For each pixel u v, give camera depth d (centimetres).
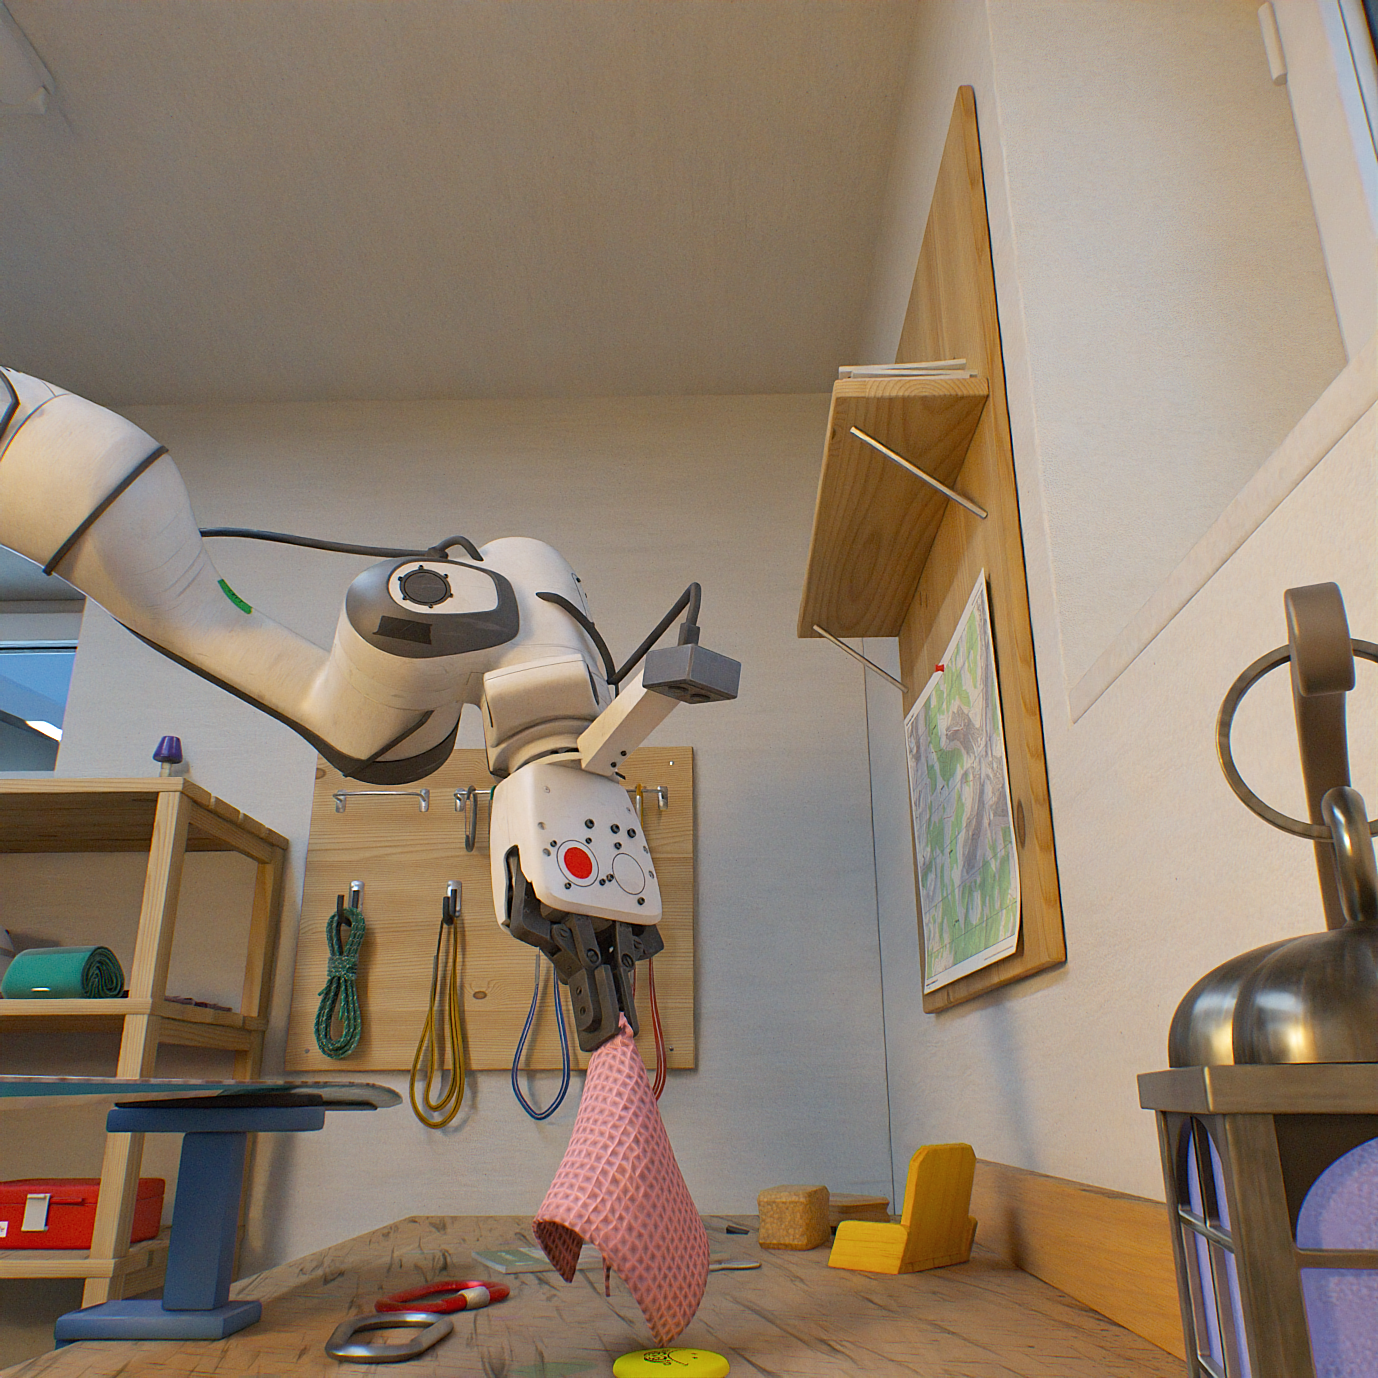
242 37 147.3
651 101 157.1
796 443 219.0
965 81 117.1
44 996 151.5
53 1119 182.5
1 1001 148.7
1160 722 67.3
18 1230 148.7
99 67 151.5
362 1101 94.8
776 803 196.4
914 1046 155.8
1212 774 60.3
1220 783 59.3
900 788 165.2
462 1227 122.7
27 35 146.9
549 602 79.9
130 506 73.9
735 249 184.5
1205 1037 16.9
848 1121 179.7
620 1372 55.8
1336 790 18.2
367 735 79.6
